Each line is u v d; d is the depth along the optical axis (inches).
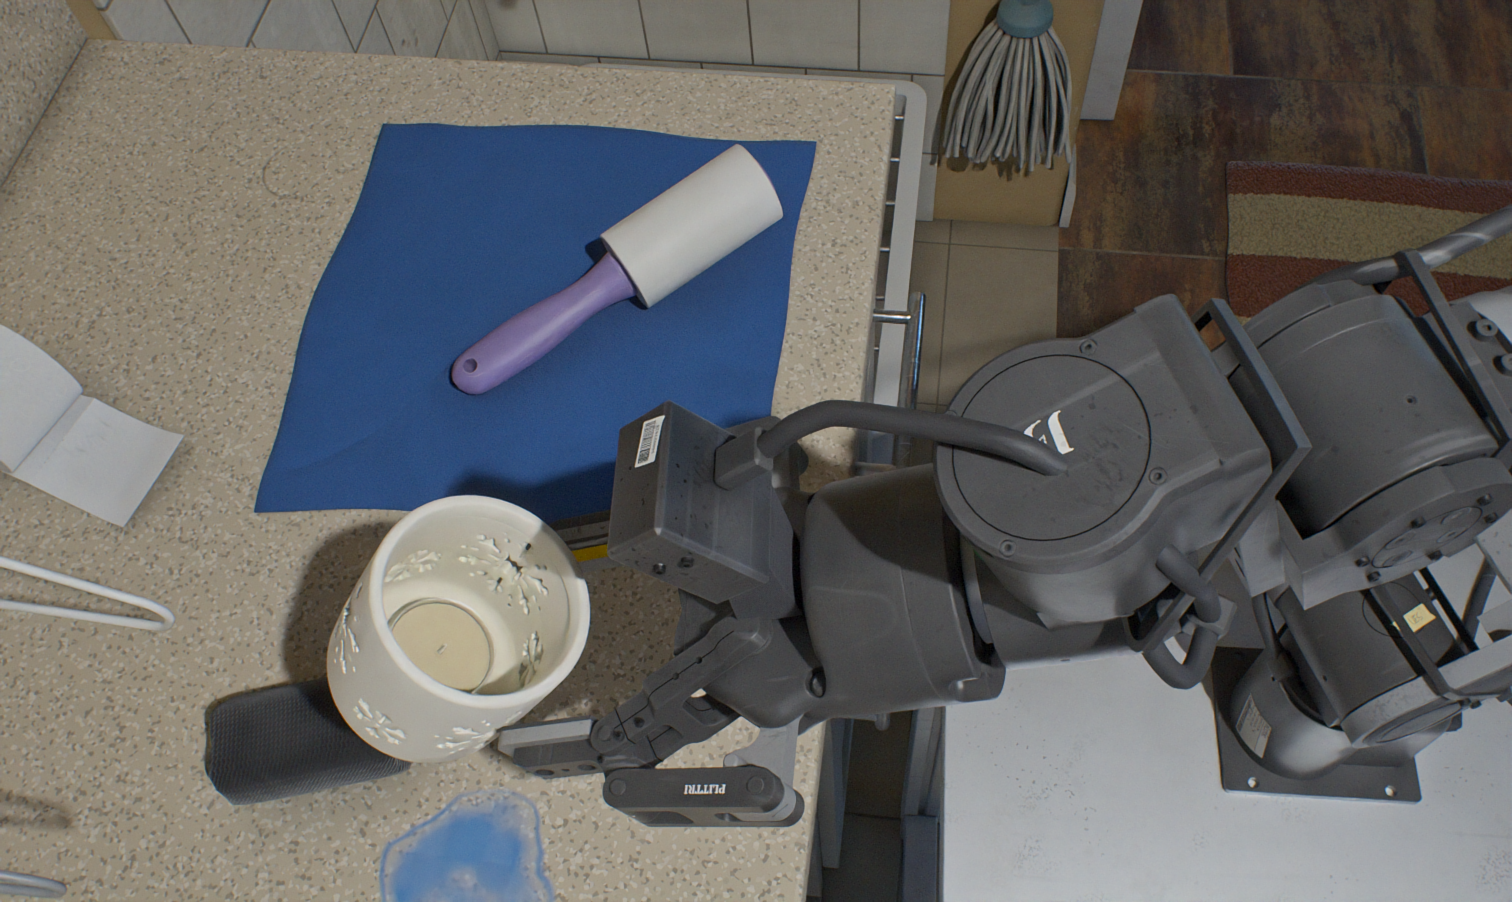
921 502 14.27
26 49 33.59
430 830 24.07
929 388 71.23
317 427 28.76
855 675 14.41
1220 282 73.94
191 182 32.95
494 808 24.20
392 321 30.27
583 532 17.39
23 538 27.78
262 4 45.58
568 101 33.76
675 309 30.02
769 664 15.18
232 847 24.10
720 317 29.83
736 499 13.55
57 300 31.16
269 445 28.69
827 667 14.45
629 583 26.49
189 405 29.36
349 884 23.64
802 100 33.34
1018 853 25.06
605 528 17.27
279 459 28.40
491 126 33.35
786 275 30.29
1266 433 13.56
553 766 16.01
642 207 29.01
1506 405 12.76
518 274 30.80
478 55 66.78
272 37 46.44
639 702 15.61
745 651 15.21
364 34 53.66
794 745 15.13
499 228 31.58
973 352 72.32
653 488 12.85
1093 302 73.67
